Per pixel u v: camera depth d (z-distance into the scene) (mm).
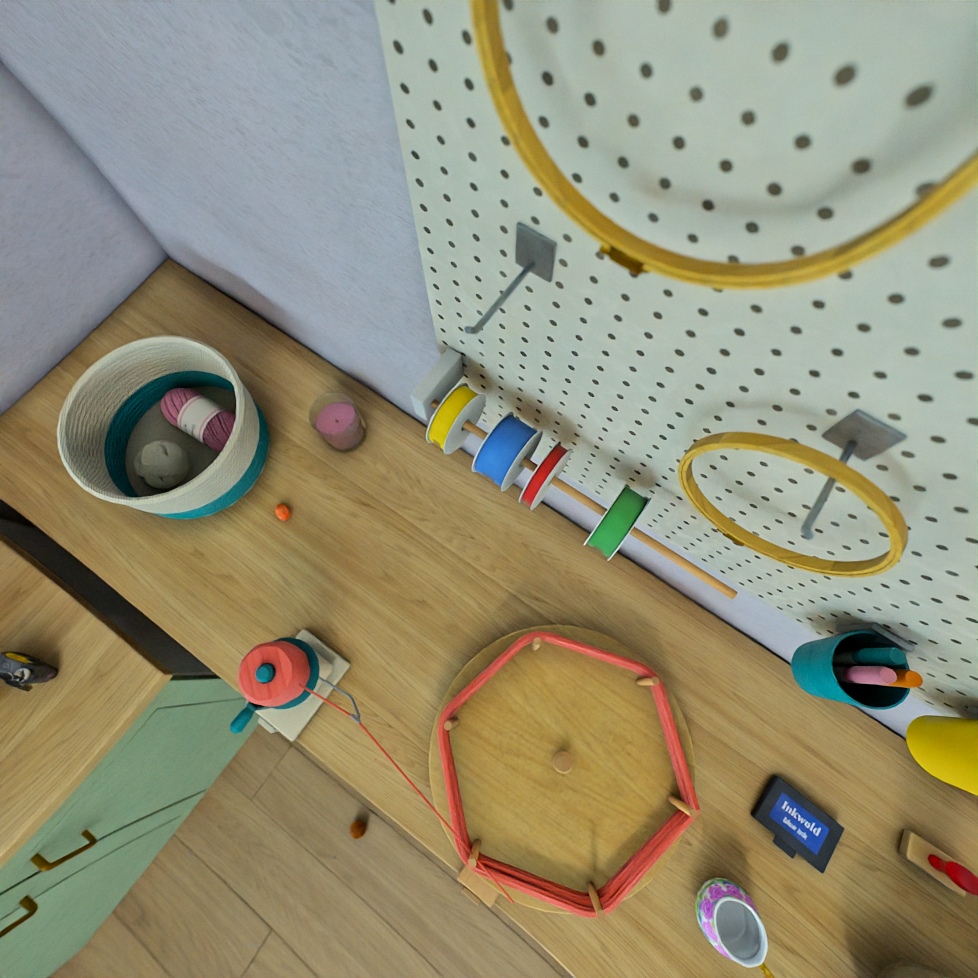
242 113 574
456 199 436
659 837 820
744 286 278
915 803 893
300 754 1724
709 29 245
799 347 353
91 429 1004
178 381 1097
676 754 849
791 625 815
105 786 1061
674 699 901
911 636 571
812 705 933
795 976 839
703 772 908
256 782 1704
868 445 382
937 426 340
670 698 902
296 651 815
